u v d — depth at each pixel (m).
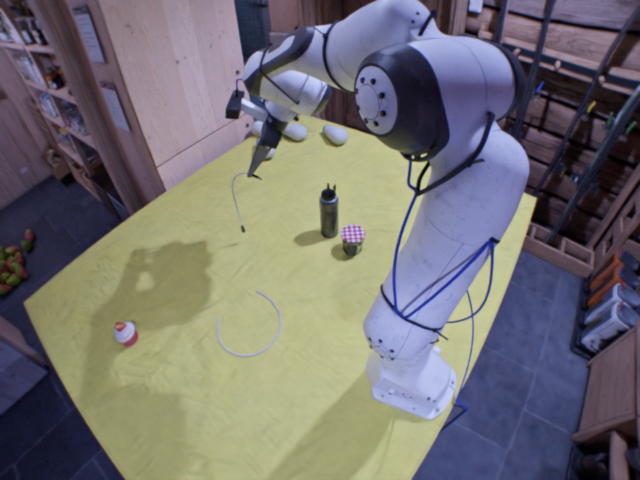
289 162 1.404
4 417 1.317
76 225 2.351
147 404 0.727
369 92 0.296
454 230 0.349
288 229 1.126
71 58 1.093
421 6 0.334
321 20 2.158
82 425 1.314
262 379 0.776
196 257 1.059
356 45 0.372
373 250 1.044
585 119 1.352
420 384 0.660
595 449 1.101
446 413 0.690
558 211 1.962
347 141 1.501
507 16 1.465
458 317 0.862
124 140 1.326
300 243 1.080
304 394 0.746
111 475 1.165
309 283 0.969
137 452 0.642
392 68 0.273
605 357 1.238
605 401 1.070
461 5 1.554
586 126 1.535
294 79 0.607
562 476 1.073
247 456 0.648
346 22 0.385
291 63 0.484
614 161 1.537
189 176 1.380
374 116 0.305
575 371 1.382
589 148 1.638
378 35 0.340
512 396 1.352
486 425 1.278
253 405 0.731
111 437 0.662
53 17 0.968
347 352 0.816
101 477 1.155
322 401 0.733
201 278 0.999
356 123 2.764
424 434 0.662
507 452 1.181
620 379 1.045
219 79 1.327
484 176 0.298
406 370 0.646
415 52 0.274
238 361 0.810
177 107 1.224
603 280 1.466
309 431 0.685
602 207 1.728
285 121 0.773
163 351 0.831
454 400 0.709
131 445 0.652
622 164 1.521
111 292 0.970
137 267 1.039
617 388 1.036
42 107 2.140
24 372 1.360
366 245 1.060
